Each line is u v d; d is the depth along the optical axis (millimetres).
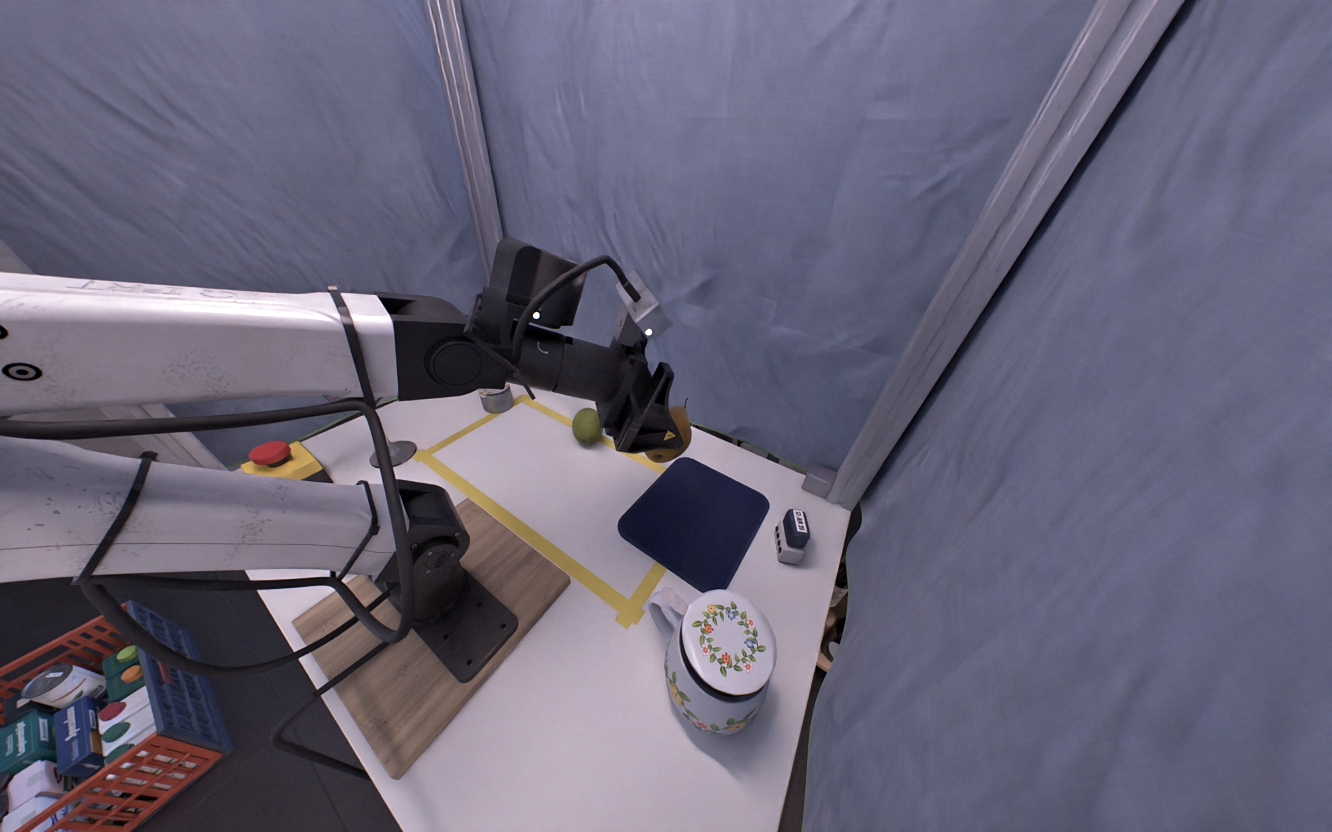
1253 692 79
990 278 335
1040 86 296
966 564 213
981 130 326
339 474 558
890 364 458
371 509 281
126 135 388
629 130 503
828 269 454
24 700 846
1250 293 125
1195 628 94
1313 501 83
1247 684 81
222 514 213
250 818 834
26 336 141
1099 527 135
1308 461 87
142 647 215
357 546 274
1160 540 112
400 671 342
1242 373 112
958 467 286
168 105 403
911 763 182
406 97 567
